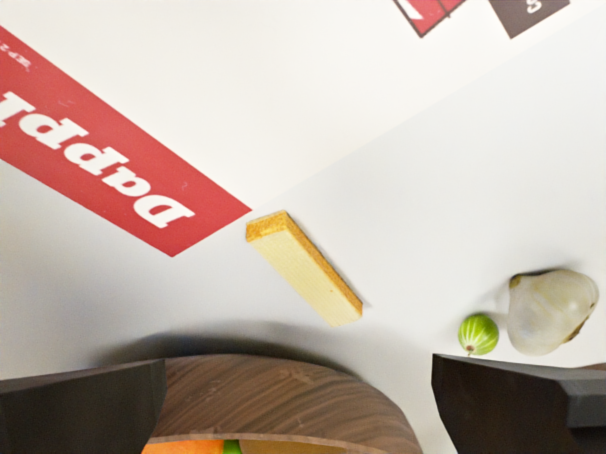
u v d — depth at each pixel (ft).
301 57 0.626
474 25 0.614
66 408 0.397
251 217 0.835
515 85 0.695
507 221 0.892
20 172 0.733
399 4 0.588
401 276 0.981
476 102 0.709
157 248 0.850
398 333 1.128
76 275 0.903
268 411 0.899
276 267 0.880
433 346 1.181
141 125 0.677
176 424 0.858
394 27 0.607
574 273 0.949
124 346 1.078
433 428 1.530
